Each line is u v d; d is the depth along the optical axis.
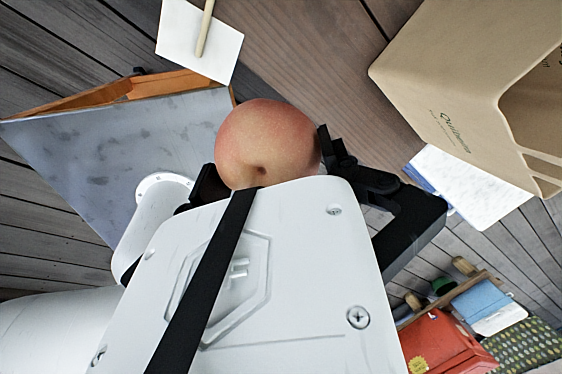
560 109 0.300
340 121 0.363
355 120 0.369
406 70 0.261
